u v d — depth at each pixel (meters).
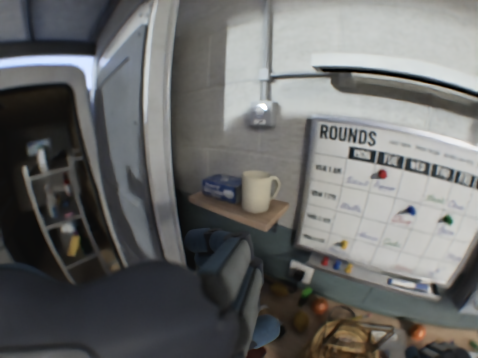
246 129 0.533
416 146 0.273
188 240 0.094
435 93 0.220
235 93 0.519
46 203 1.060
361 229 0.393
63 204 1.071
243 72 0.482
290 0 0.327
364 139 0.343
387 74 0.223
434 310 0.277
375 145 0.331
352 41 0.293
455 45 0.139
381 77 0.287
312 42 0.348
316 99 0.393
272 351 0.342
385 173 0.315
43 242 1.455
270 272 0.632
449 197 0.240
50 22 0.666
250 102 0.499
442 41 0.158
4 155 1.381
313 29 0.332
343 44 0.309
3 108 0.548
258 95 0.478
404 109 0.278
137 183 0.543
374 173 0.347
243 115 0.525
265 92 0.444
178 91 0.666
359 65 0.229
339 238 0.434
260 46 0.426
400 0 0.174
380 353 0.216
